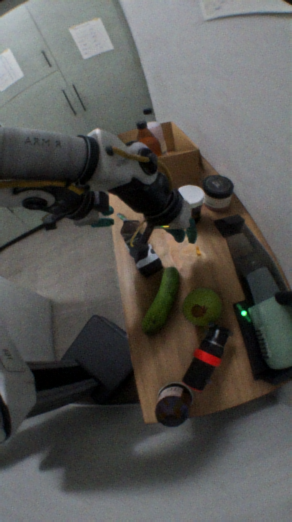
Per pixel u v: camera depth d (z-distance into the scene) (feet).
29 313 3.652
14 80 1.609
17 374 0.726
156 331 1.117
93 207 0.918
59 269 5.168
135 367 1.142
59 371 2.237
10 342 0.941
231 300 1.182
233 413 1.496
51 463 0.788
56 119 2.958
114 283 4.469
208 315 0.969
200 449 0.969
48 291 4.912
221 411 1.680
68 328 4.217
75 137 0.404
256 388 0.854
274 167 0.871
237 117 0.955
